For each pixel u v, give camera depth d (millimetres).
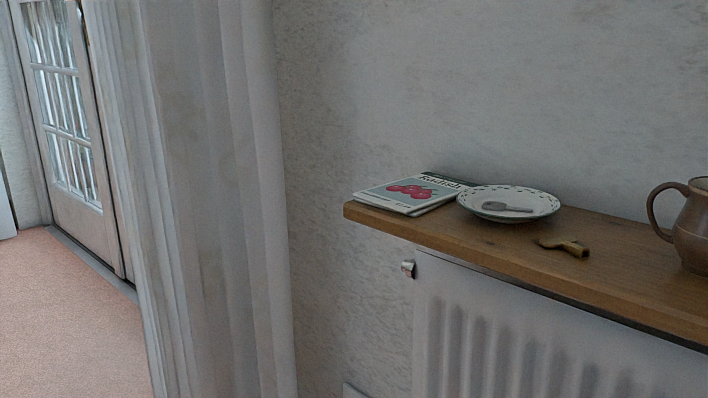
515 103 605
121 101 1128
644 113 512
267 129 788
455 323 649
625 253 466
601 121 542
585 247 455
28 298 2050
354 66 771
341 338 951
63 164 2442
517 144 615
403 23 690
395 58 713
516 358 592
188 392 1331
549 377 567
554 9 549
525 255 466
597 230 516
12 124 2597
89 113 1965
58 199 2607
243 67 843
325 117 842
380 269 834
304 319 1022
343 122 815
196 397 1304
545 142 590
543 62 571
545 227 525
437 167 706
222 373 1133
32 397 1510
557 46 556
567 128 569
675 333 380
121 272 2139
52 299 2039
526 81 589
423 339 701
